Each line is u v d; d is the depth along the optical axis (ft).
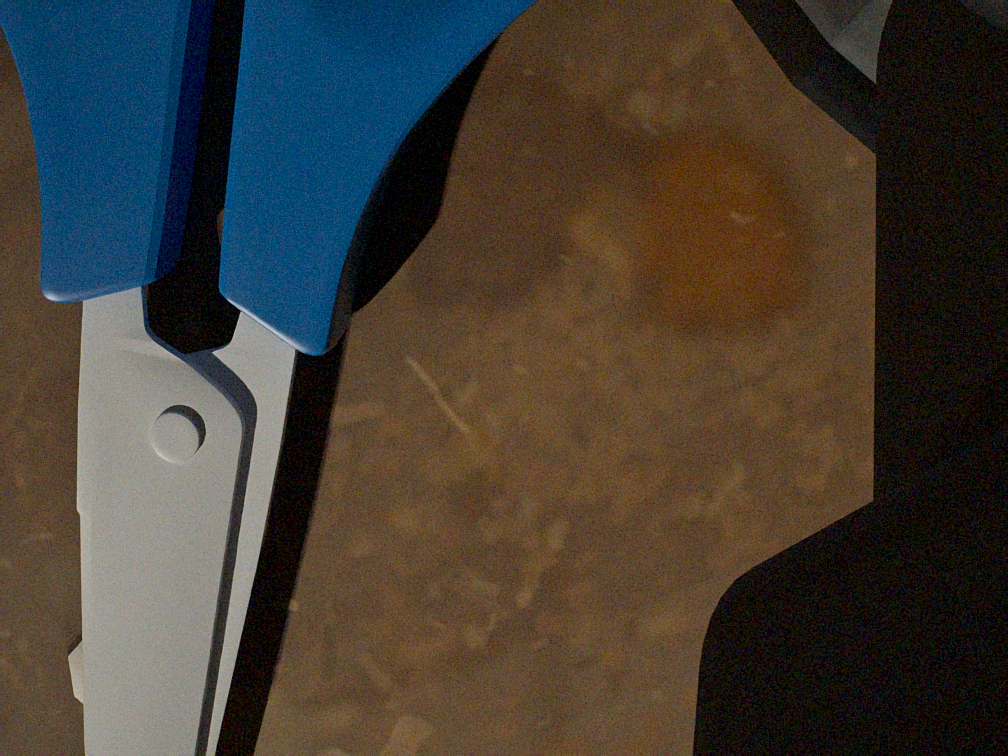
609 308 0.561
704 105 0.540
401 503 0.586
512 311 0.564
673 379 0.563
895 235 0.191
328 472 0.588
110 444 0.579
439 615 0.595
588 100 0.544
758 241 0.548
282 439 0.574
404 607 0.595
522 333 0.567
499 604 0.591
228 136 0.565
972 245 0.182
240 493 0.580
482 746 0.605
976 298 0.178
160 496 0.581
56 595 0.613
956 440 0.171
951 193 0.188
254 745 0.616
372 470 0.586
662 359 0.562
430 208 0.560
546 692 0.596
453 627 0.595
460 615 0.594
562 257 0.558
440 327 0.570
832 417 0.559
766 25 0.236
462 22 0.521
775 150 0.540
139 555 0.587
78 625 0.616
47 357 0.592
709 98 0.540
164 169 0.546
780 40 0.232
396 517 0.587
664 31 0.537
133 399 0.574
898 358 0.182
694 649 0.585
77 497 0.585
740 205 0.546
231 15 0.555
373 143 0.533
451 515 0.586
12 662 0.623
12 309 0.590
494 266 0.562
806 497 0.567
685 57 0.538
